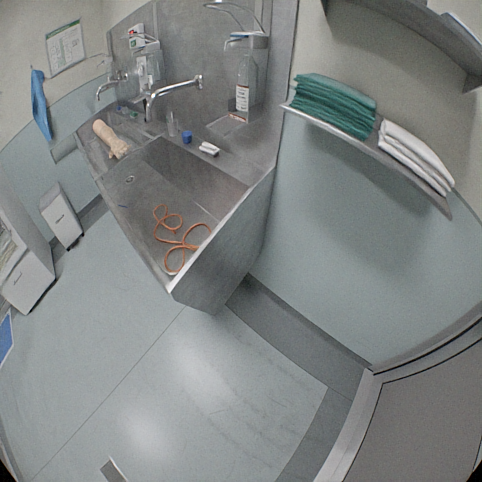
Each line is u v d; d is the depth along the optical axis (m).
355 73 0.372
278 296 1.287
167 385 0.955
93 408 0.710
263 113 0.632
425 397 0.385
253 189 0.639
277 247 1.011
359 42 0.314
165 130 1.011
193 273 0.526
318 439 0.752
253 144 0.740
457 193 0.278
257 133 0.698
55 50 0.680
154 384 0.943
